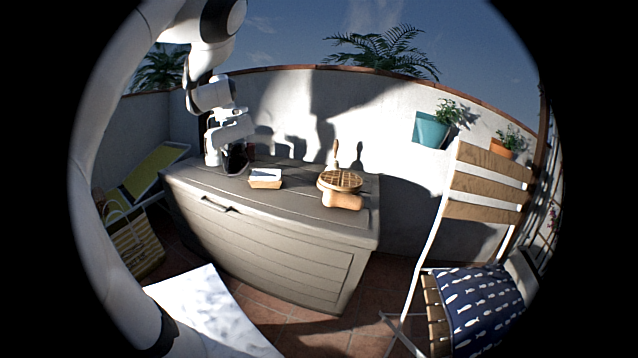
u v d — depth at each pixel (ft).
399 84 2.455
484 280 0.816
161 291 0.843
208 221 2.203
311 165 3.094
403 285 2.744
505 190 1.030
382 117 2.748
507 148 1.901
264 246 1.972
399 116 2.651
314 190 2.241
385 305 2.369
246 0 0.527
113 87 0.204
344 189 2.101
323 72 2.753
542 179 1.626
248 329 0.832
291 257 1.898
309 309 2.300
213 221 2.154
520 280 1.352
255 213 1.747
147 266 1.984
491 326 0.420
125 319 0.179
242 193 1.993
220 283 1.138
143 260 1.916
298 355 1.542
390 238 3.472
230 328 0.800
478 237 2.777
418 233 3.238
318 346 1.705
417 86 2.364
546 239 1.114
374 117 2.790
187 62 0.974
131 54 0.211
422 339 1.593
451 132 2.420
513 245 2.394
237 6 0.481
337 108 2.921
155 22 0.223
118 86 0.227
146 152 3.781
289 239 1.798
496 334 0.337
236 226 2.008
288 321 2.072
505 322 0.366
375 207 1.989
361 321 2.112
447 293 0.930
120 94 0.264
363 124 2.889
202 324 0.752
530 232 1.829
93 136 0.225
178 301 0.840
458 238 2.965
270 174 2.321
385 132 2.820
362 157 3.093
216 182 2.173
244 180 2.339
